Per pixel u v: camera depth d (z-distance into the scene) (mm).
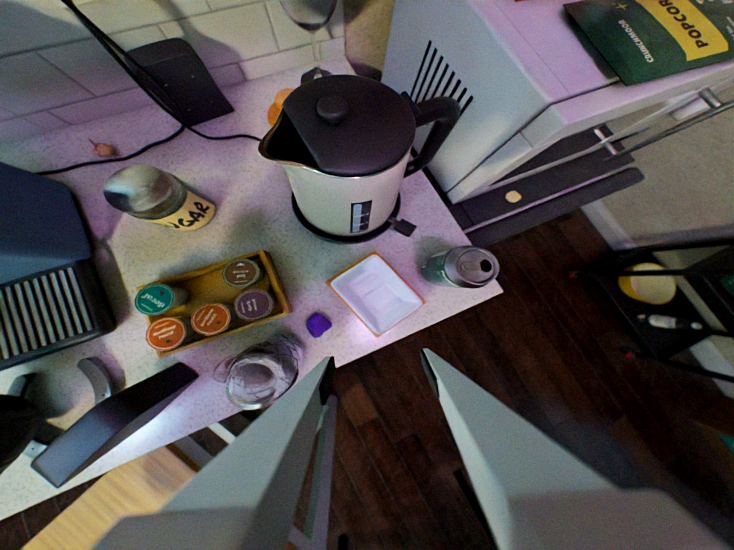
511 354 1262
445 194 485
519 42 238
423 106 221
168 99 361
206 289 365
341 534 1055
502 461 61
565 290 1355
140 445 323
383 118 196
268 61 431
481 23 246
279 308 366
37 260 301
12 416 271
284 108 199
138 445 323
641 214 1229
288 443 74
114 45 260
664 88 242
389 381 1195
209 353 351
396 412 1168
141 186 290
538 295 1338
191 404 337
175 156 409
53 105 369
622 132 412
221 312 319
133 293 361
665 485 1185
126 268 367
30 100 351
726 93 839
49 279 330
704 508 1176
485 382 1225
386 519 1077
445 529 1085
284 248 390
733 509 1184
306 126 193
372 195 238
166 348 305
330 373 129
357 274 359
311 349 362
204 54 381
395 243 405
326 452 766
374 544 1056
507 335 1281
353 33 452
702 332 1204
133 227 381
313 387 107
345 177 195
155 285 320
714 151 925
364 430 1143
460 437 82
